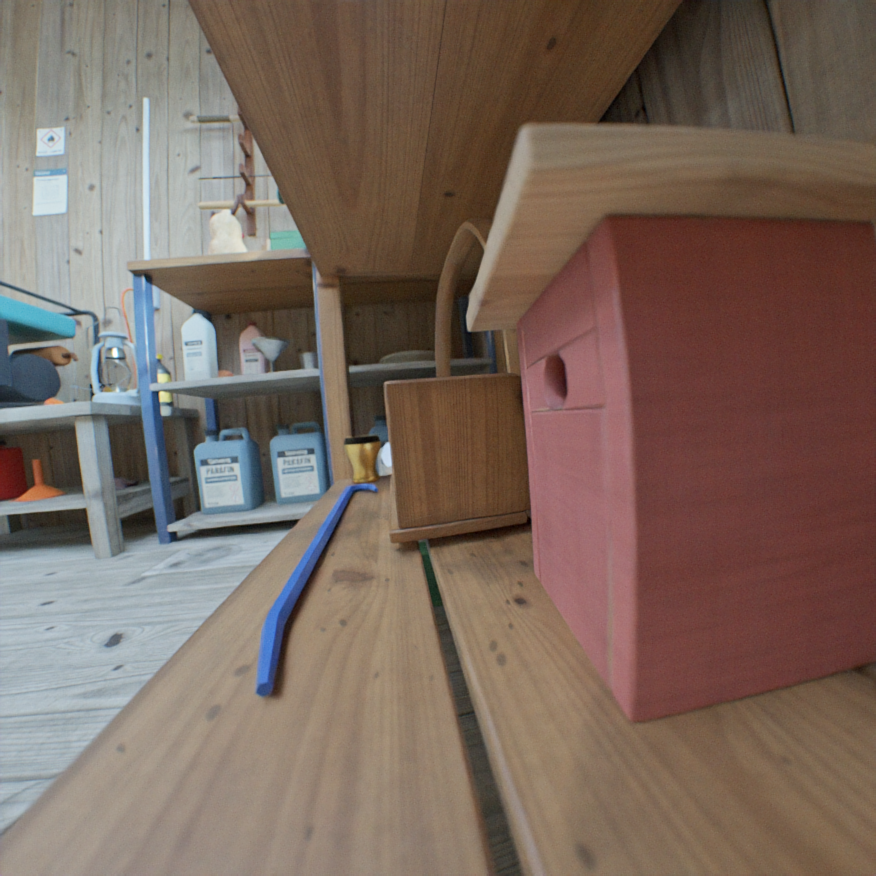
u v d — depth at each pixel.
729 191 0.089
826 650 0.109
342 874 0.072
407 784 0.096
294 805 0.090
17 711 0.290
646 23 0.256
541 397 0.190
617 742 0.102
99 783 0.094
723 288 0.102
